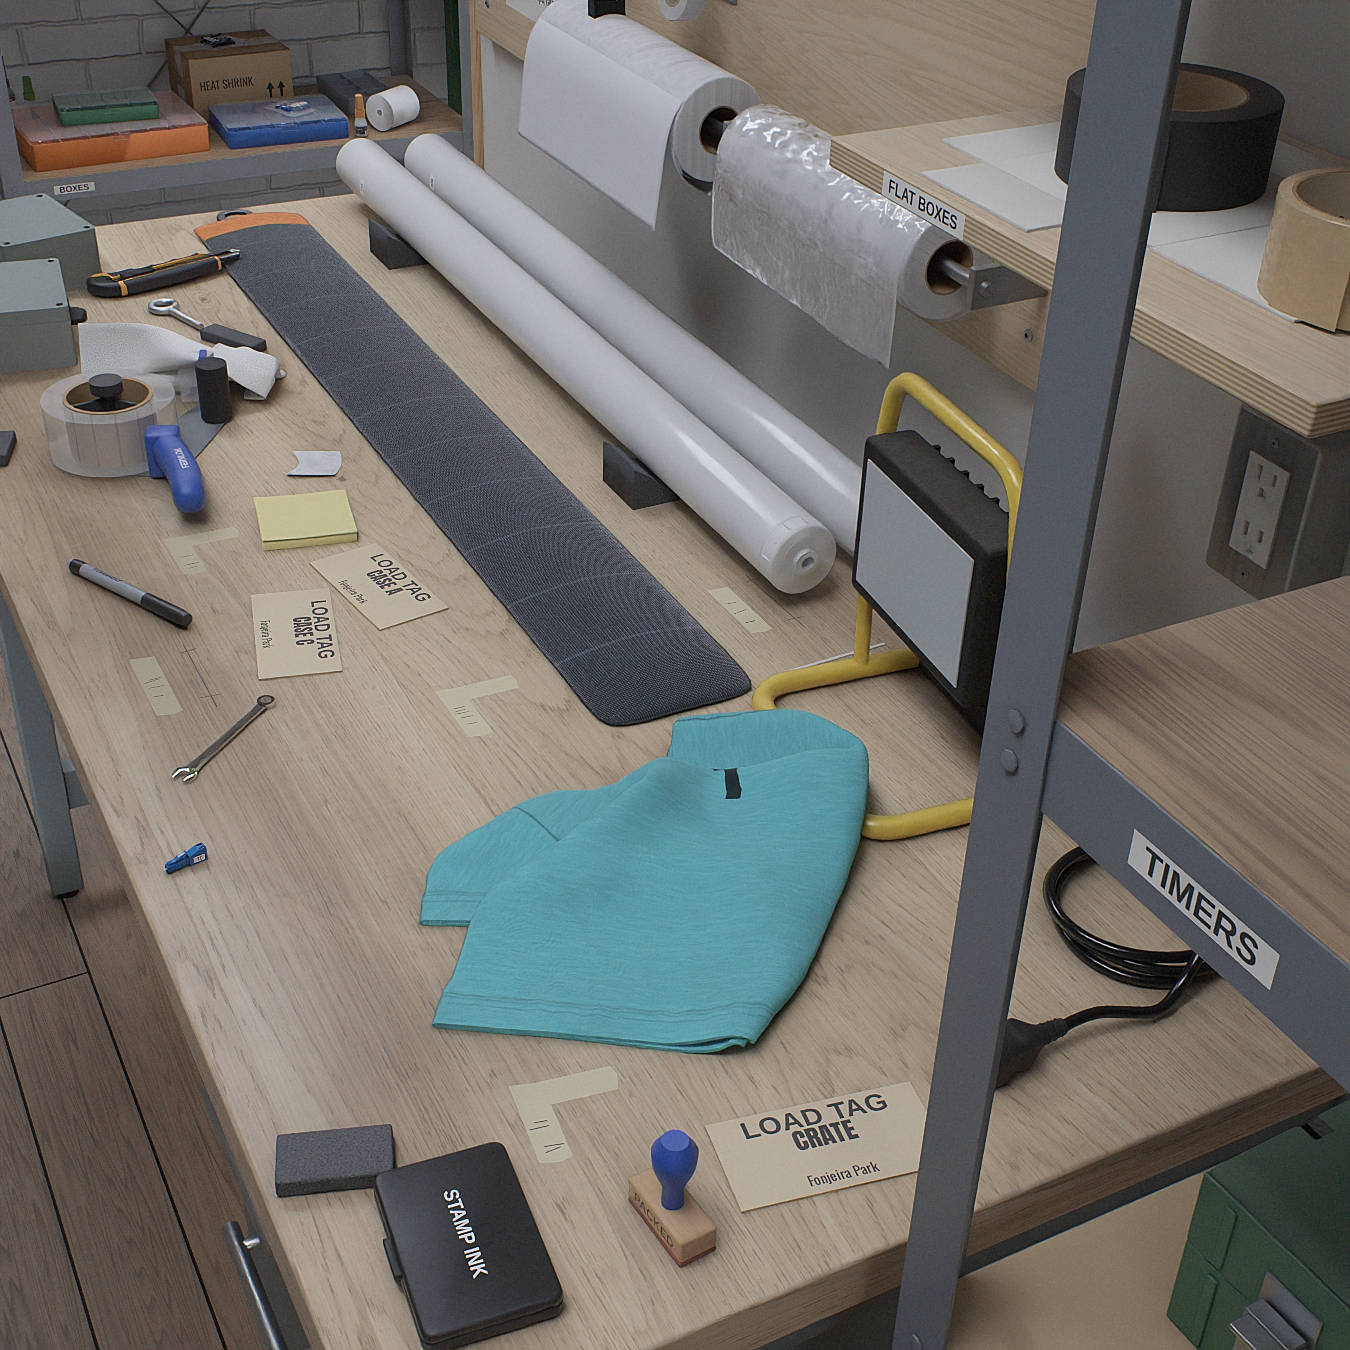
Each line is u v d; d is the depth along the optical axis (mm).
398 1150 974
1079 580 627
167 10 3631
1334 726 660
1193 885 609
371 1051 1033
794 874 1134
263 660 1358
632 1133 989
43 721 2301
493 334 1875
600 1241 929
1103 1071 1038
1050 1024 1039
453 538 1512
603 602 1418
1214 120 963
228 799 1220
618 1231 934
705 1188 959
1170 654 696
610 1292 903
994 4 1305
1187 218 979
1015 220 969
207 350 1698
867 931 1130
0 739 2752
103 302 1910
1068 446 613
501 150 2224
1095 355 590
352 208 2169
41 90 3598
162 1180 2067
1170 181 978
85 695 1316
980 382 1454
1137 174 553
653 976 1084
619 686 1331
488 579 1458
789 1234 936
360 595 1439
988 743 699
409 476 1596
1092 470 605
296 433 1674
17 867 2508
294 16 3750
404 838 1192
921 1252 850
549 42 1742
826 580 1484
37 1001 2296
